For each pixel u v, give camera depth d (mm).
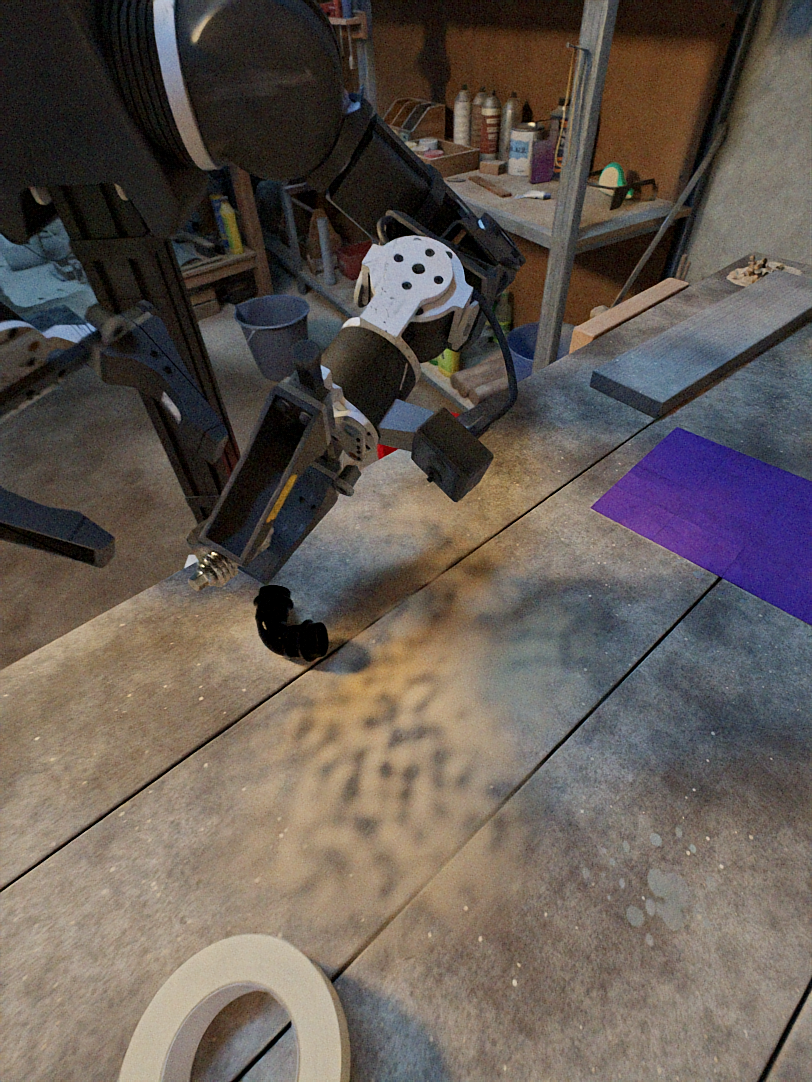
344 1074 230
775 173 1244
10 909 296
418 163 443
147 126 382
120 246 451
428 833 313
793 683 368
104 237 447
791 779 326
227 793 333
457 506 501
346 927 284
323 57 362
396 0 2040
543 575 441
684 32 1263
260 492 274
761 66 1188
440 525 485
